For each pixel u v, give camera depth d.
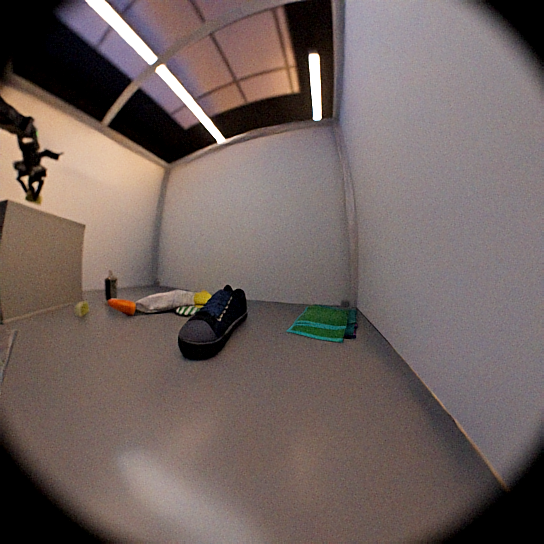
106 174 0.495
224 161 0.758
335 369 0.187
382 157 0.250
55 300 0.189
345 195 0.564
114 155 0.508
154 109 1.138
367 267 0.414
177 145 1.919
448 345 0.094
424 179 0.140
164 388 0.125
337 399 0.129
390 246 0.267
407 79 0.093
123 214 0.640
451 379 0.074
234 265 0.695
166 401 0.107
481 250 0.068
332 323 0.325
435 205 0.128
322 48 0.643
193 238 0.782
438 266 0.130
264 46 0.663
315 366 0.200
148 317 0.333
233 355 0.228
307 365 0.204
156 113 1.208
